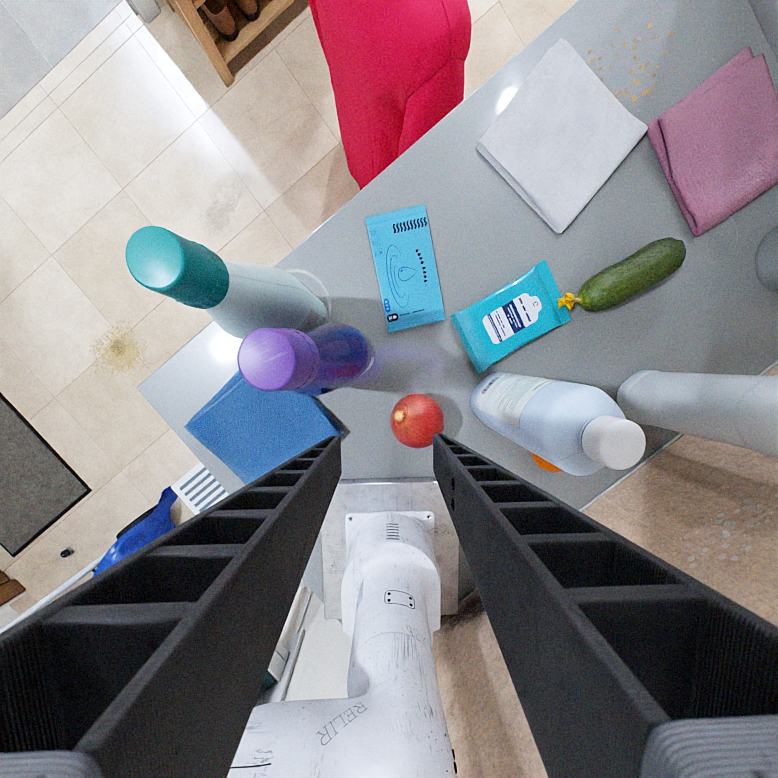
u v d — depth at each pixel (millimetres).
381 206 403
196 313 1271
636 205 412
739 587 278
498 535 55
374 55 579
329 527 435
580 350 435
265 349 158
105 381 1295
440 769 187
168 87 1163
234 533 60
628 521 401
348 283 414
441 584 452
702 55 391
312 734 193
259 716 206
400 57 550
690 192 402
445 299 420
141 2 1077
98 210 1210
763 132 396
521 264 417
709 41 390
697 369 444
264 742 190
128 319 1266
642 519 390
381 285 411
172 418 430
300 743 189
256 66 1163
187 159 1197
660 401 373
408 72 567
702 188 400
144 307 1262
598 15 382
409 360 429
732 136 396
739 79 386
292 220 1237
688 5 384
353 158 1060
